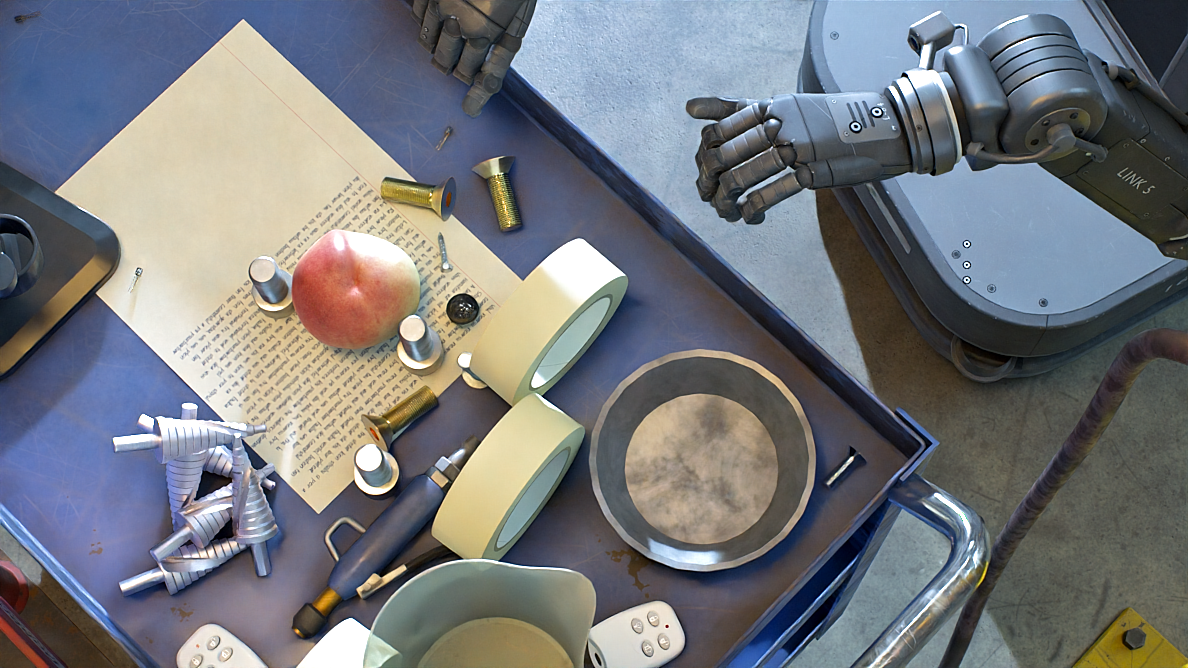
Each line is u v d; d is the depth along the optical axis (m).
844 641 2.280
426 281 1.528
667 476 1.474
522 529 1.465
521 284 1.408
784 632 1.804
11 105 1.568
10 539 2.322
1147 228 1.467
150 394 1.510
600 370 1.510
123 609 1.471
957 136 1.325
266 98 1.566
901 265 2.239
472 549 1.396
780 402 1.464
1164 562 2.296
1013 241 2.132
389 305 1.458
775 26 2.464
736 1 2.472
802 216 2.404
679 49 2.458
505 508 1.374
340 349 1.516
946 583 1.371
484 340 1.418
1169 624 2.279
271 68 1.572
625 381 1.462
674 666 1.455
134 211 1.545
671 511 1.468
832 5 2.200
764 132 1.319
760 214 1.330
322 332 1.464
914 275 2.203
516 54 2.460
